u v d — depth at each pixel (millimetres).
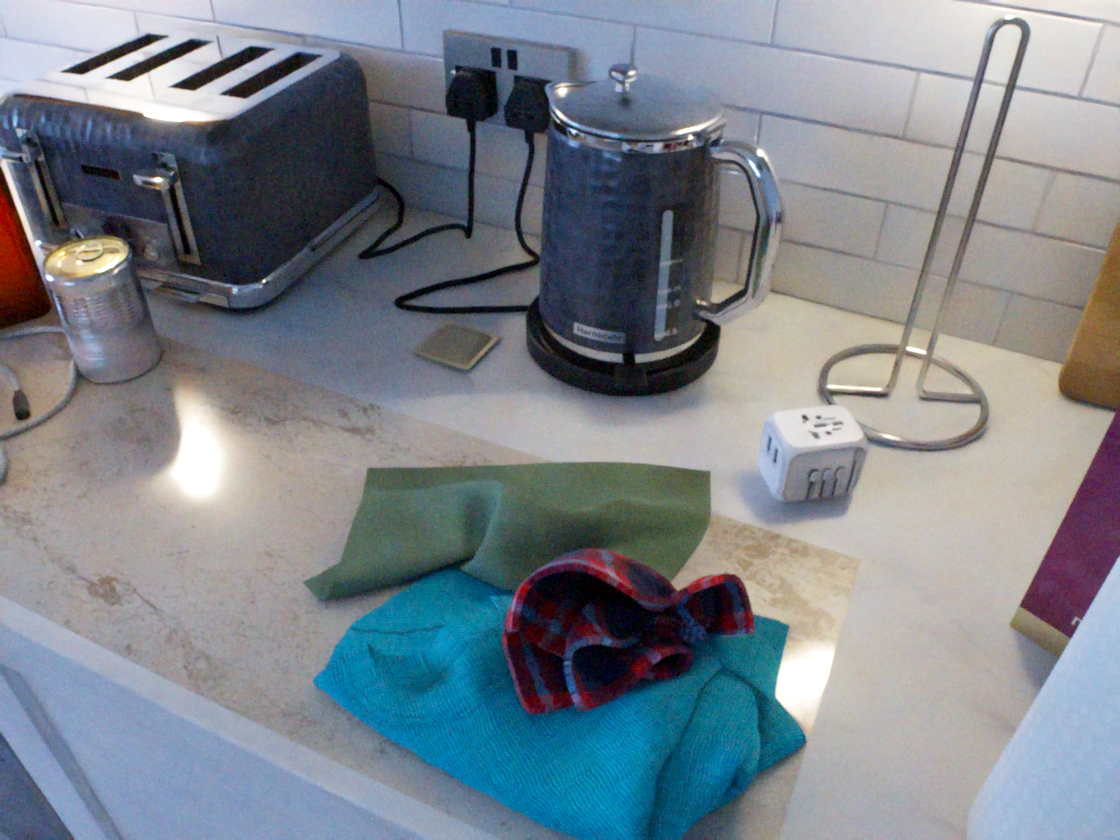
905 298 896
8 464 737
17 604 627
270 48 971
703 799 496
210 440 763
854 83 800
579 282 773
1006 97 646
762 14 799
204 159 806
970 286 860
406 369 844
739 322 911
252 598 635
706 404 810
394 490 718
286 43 982
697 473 739
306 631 615
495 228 1055
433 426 781
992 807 476
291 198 903
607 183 712
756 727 532
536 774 511
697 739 521
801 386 832
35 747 851
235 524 690
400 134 1039
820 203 877
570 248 761
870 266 892
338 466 741
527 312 879
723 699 548
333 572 653
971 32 736
